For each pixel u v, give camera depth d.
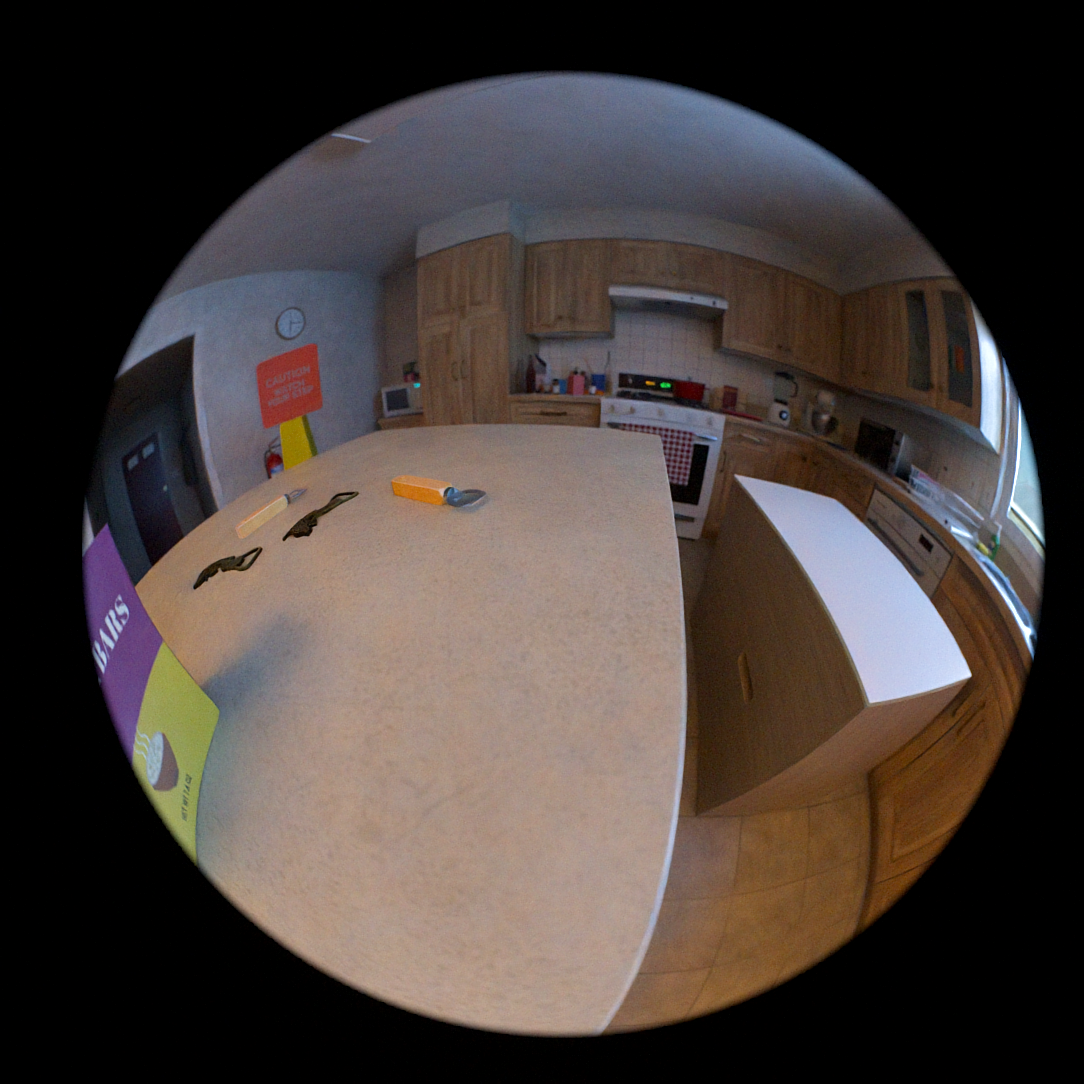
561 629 0.160
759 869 0.402
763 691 0.535
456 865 0.059
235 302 0.532
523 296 1.587
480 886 0.053
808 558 0.503
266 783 0.058
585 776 0.094
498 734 0.108
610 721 0.114
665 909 0.369
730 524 0.962
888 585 0.410
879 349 0.721
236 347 0.783
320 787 0.070
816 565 0.481
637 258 1.276
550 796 0.087
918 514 0.532
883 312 0.531
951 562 0.357
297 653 0.127
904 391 0.629
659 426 1.622
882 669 0.249
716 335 1.587
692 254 1.151
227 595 0.155
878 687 0.228
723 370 1.795
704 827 0.594
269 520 0.284
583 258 1.356
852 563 0.487
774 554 0.613
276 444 1.497
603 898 0.051
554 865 0.063
